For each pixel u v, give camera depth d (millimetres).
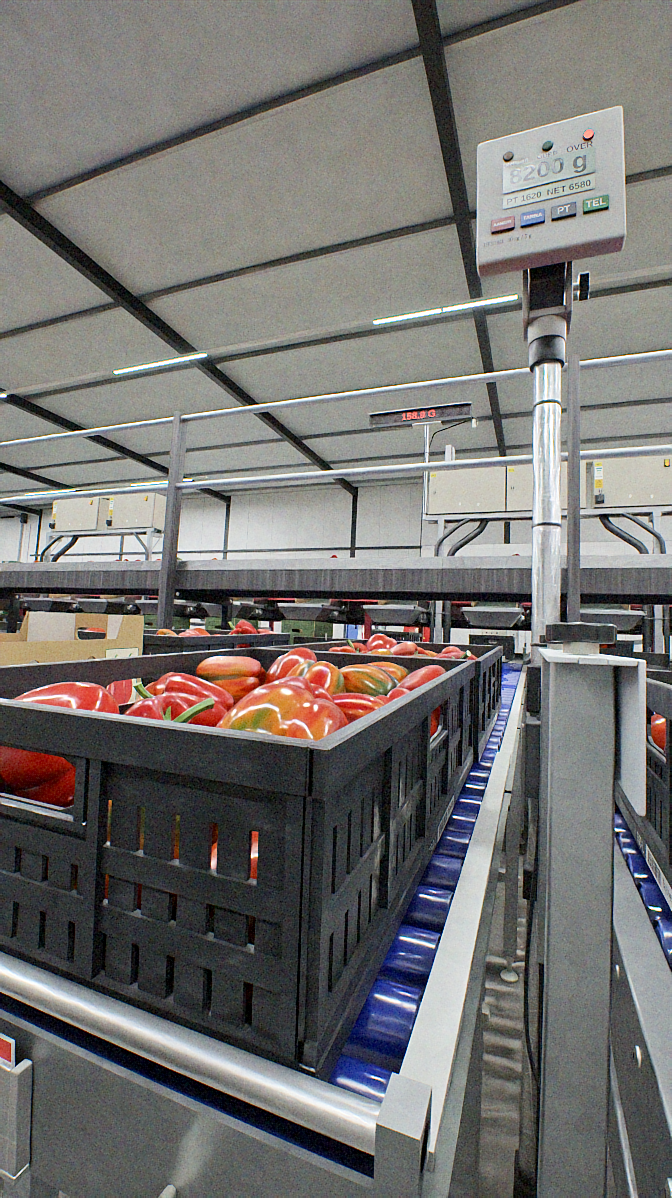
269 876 236
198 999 246
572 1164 233
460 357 8751
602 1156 229
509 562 2424
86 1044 273
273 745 232
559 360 727
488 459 2431
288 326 8091
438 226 5856
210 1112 213
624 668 238
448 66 4226
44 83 4477
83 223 6121
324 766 223
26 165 5331
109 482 17254
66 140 5035
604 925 239
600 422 10997
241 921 240
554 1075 239
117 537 20191
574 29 3895
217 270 6874
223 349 8183
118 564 3300
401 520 16015
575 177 642
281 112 4596
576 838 247
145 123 4839
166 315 7926
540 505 714
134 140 5020
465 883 411
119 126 4876
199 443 13397
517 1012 1441
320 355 8902
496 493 3930
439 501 4086
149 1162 220
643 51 4012
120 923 263
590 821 246
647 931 350
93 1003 247
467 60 4171
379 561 2659
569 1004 241
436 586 2541
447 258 6465
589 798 247
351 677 690
